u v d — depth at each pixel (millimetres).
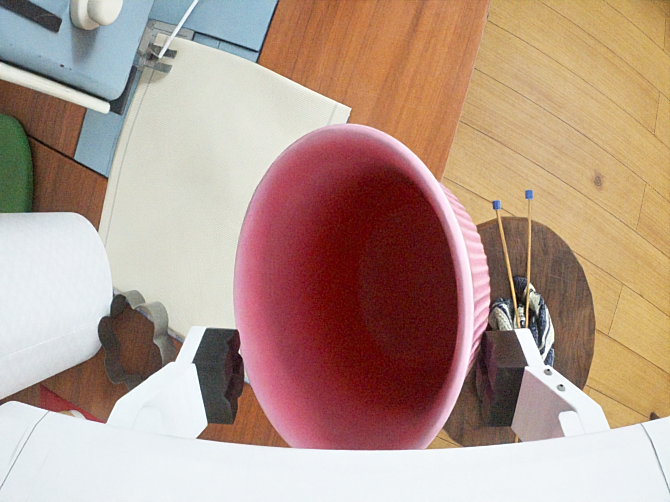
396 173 124
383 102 340
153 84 360
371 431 129
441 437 1106
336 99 344
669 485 62
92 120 373
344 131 112
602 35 972
